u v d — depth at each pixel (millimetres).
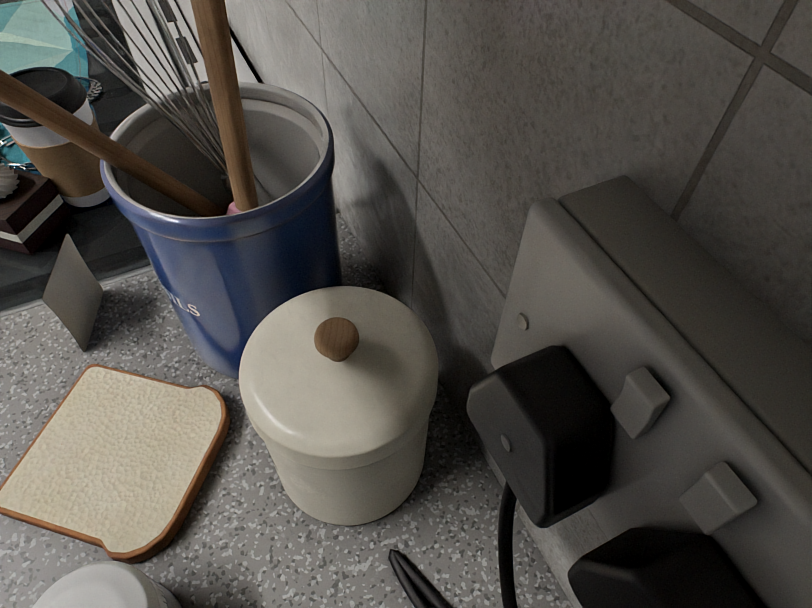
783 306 138
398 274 417
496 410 173
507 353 209
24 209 456
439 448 384
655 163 159
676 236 156
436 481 370
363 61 335
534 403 156
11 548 338
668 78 145
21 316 438
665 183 158
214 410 380
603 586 147
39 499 342
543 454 154
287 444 263
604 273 146
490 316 295
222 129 307
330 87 412
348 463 268
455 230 298
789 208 128
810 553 112
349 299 307
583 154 185
